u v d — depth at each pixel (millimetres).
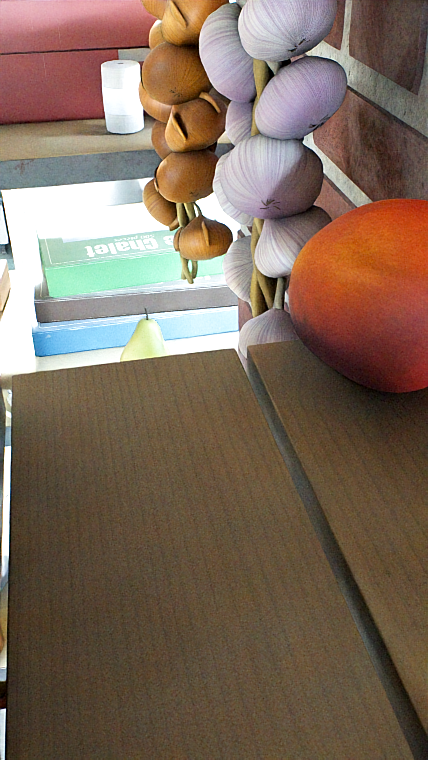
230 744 183
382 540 237
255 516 247
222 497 254
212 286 1093
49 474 265
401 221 263
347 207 507
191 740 184
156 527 243
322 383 308
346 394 302
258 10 330
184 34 587
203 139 634
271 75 388
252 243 443
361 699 193
